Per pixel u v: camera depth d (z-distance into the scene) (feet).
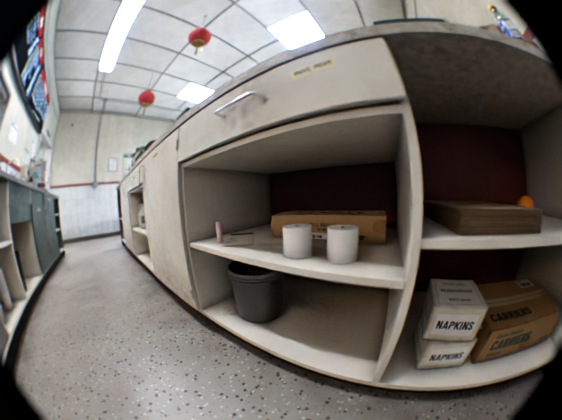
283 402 1.094
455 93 0.918
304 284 3.032
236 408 0.999
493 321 0.564
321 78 0.920
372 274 1.011
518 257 0.940
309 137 1.321
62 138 5.568
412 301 1.929
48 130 3.663
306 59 0.946
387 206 2.383
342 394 1.097
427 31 0.424
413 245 0.803
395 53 0.752
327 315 2.067
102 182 9.002
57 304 1.527
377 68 0.713
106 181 9.275
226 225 2.679
